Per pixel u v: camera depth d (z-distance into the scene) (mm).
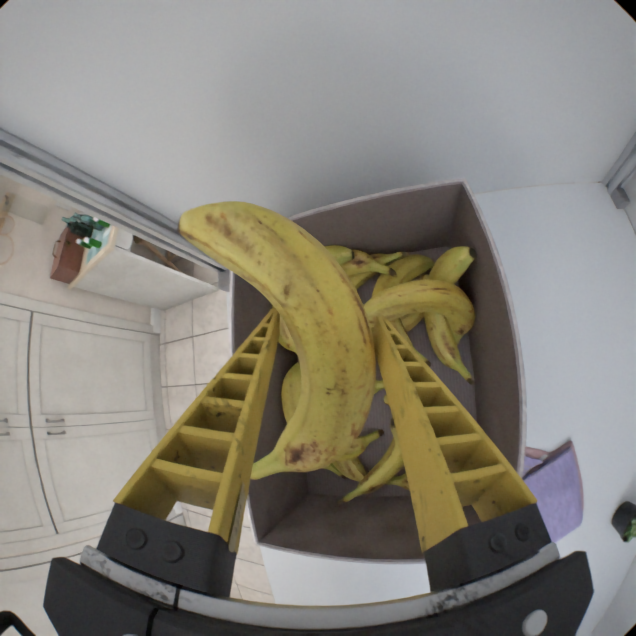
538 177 260
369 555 175
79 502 777
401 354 99
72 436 893
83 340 1105
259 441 264
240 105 173
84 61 71
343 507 287
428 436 59
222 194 291
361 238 302
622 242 201
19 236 728
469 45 103
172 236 316
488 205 312
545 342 258
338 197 331
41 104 80
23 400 681
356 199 229
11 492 438
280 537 221
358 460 314
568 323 245
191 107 162
